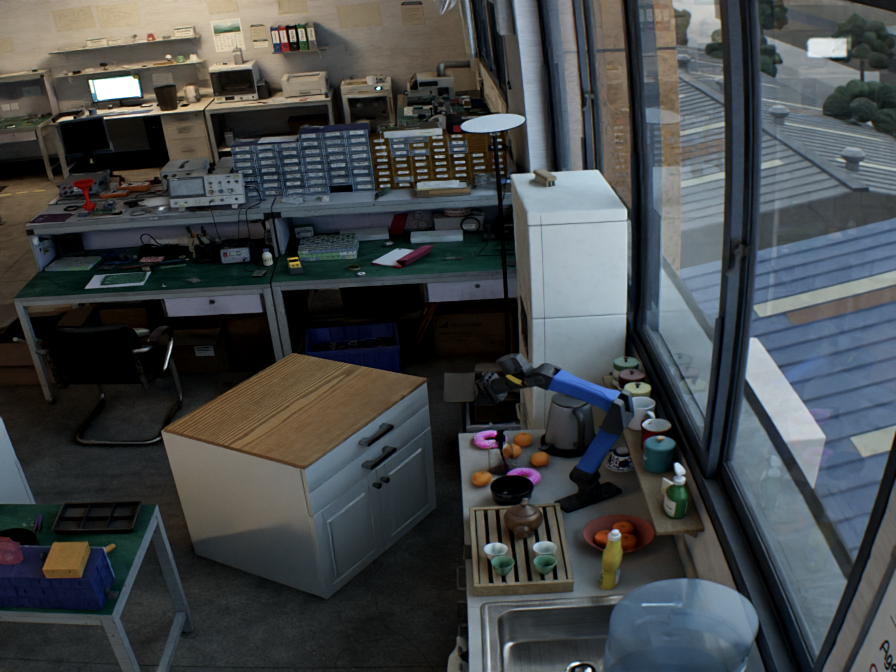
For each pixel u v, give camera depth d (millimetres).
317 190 5406
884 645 1146
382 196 5247
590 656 2360
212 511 3848
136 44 10664
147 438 5113
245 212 5290
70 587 2731
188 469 3800
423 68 10369
